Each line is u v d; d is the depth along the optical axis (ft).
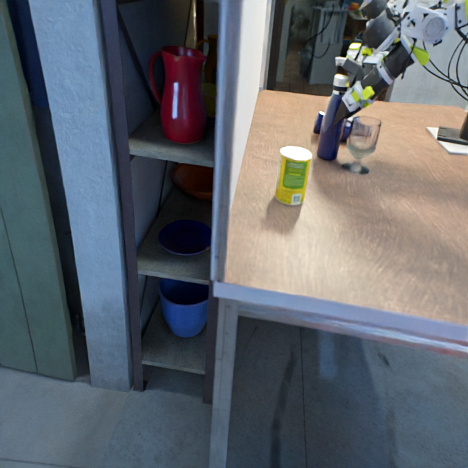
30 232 4.037
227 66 1.663
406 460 4.594
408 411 5.082
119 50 3.138
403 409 5.095
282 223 2.762
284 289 2.179
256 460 4.388
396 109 5.427
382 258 2.515
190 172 5.746
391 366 5.611
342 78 3.469
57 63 3.216
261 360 5.447
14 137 3.583
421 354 5.854
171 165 5.640
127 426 4.578
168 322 4.872
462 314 2.162
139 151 3.503
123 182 3.655
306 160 2.849
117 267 4.064
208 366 4.593
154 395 4.899
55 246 4.103
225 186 1.928
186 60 3.386
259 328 5.922
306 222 2.802
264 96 5.548
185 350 4.870
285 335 5.858
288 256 2.440
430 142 4.402
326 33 18.763
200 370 4.655
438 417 5.075
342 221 2.857
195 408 4.799
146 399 4.851
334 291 2.206
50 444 4.400
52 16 3.069
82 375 5.069
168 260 4.267
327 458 4.490
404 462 4.573
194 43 6.346
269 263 2.363
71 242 5.246
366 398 5.151
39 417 4.628
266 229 2.678
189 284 5.371
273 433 4.641
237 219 2.754
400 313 2.120
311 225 2.774
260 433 4.626
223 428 2.784
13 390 4.880
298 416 4.841
